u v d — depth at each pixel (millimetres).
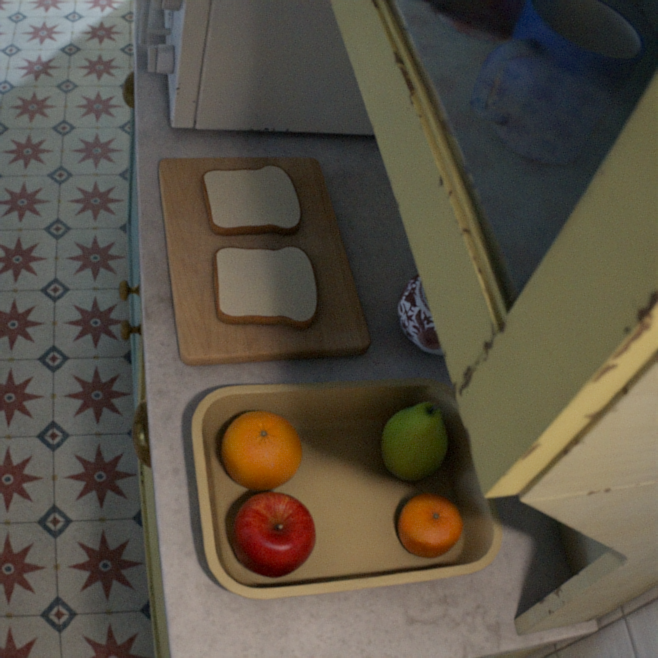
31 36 2436
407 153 428
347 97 1018
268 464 708
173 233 905
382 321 913
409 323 852
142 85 1076
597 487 359
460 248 368
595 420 294
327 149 1068
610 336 255
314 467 784
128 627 1453
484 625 721
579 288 272
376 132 476
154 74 1095
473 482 764
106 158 2166
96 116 2260
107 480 1626
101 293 1899
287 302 862
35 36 2440
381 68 463
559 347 286
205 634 668
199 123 1013
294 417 799
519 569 762
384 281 949
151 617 1378
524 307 311
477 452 354
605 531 436
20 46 2396
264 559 664
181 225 914
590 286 265
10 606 1424
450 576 689
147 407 804
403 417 756
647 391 275
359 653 684
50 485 1591
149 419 784
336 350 858
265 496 688
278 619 689
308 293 875
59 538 1529
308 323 855
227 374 831
